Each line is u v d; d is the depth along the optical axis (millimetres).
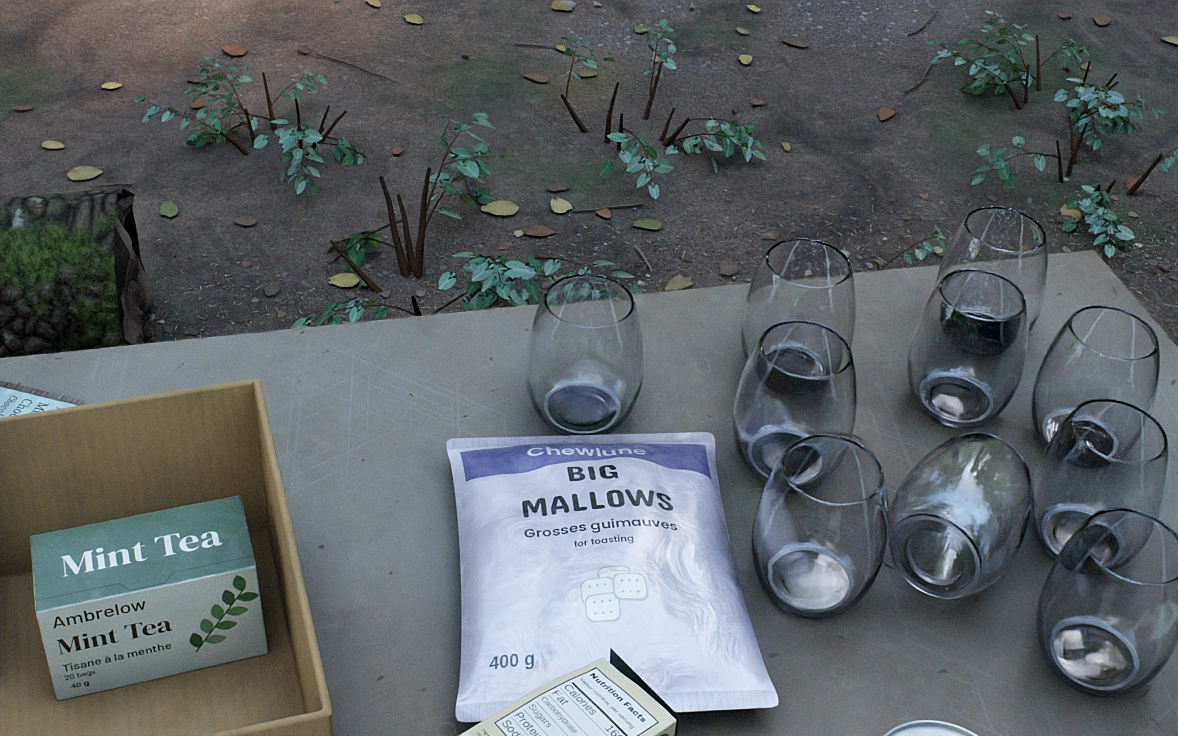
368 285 2866
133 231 2742
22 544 939
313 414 1103
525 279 2747
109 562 865
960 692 934
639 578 925
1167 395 1189
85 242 2462
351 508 1028
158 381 1121
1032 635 976
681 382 1161
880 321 1242
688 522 971
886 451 1112
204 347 1157
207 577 863
